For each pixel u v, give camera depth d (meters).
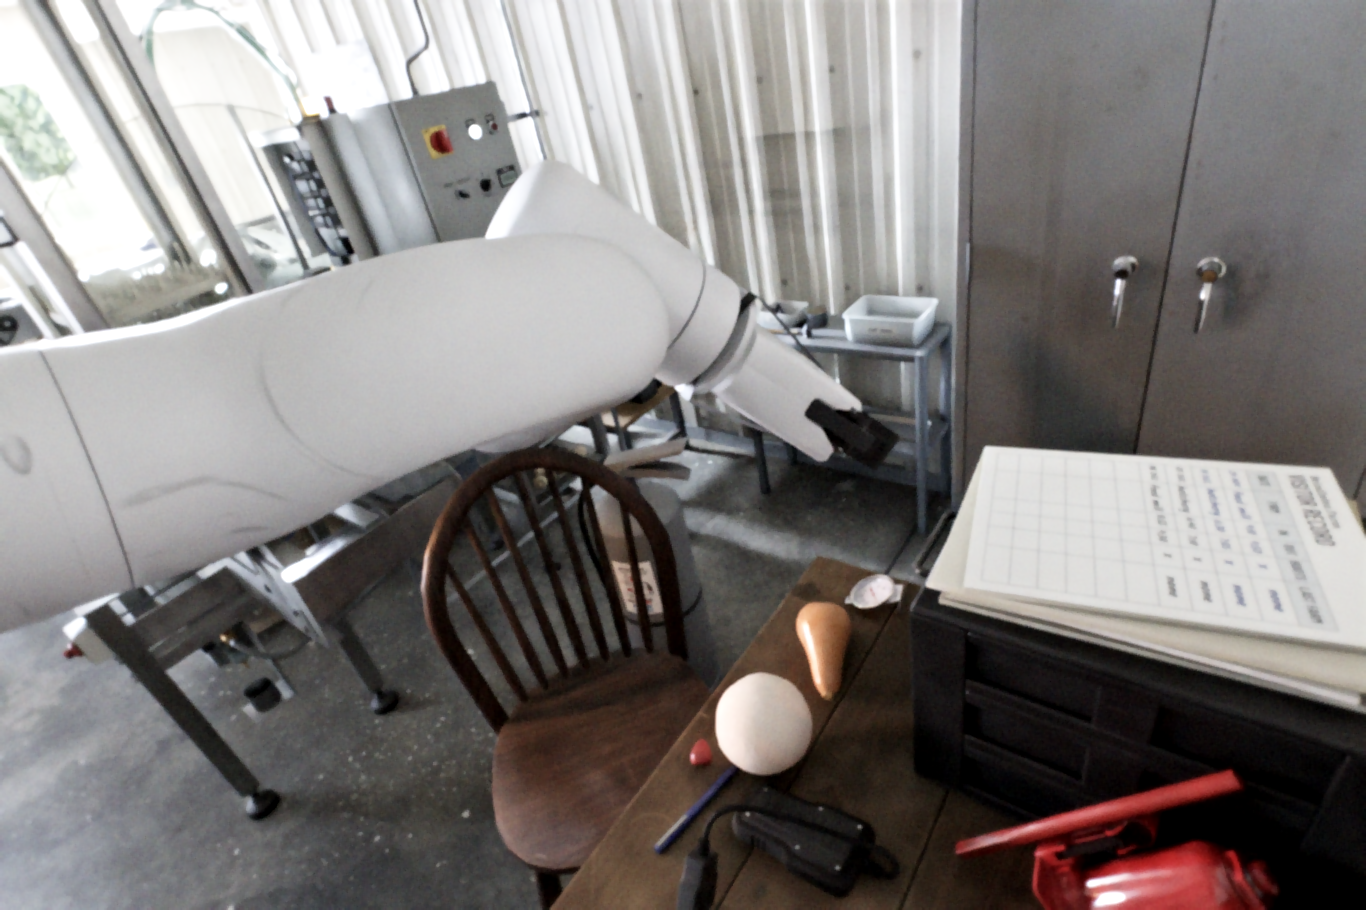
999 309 1.476
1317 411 1.239
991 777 0.667
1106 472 0.654
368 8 2.766
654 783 0.773
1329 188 1.080
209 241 1.482
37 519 0.190
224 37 5.561
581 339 0.264
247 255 1.526
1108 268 1.316
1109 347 1.387
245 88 5.747
